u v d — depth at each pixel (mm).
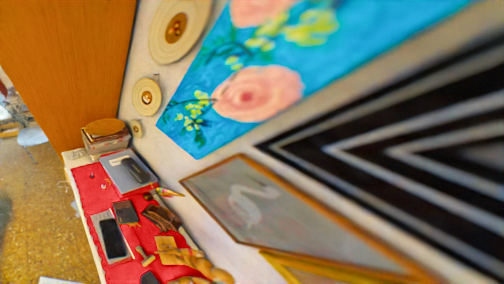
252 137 251
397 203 138
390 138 133
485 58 91
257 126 233
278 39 173
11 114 1400
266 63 190
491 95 95
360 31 129
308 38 154
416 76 107
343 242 188
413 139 125
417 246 151
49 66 451
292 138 184
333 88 163
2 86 1476
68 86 534
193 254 338
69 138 854
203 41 269
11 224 1239
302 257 230
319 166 174
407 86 111
